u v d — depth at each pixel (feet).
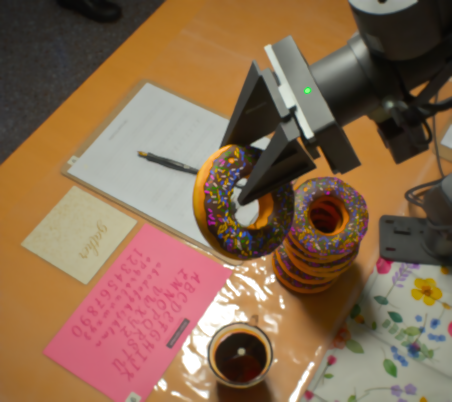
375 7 1.264
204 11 4.024
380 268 3.051
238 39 3.892
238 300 2.961
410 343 2.853
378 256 3.093
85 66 7.110
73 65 7.117
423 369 2.789
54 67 7.098
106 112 3.568
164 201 3.230
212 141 3.440
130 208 3.215
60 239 3.119
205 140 3.444
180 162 3.327
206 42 3.875
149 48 3.842
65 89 6.923
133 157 3.377
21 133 6.589
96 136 3.461
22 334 2.862
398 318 2.916
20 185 3.297
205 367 2.789
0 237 3.129
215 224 1.667
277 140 1.520
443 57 1.473
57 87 6.937
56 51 7.232
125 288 2.984
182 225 3.155
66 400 2.706
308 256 2.554
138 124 3.499
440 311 2.937
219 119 3.524
